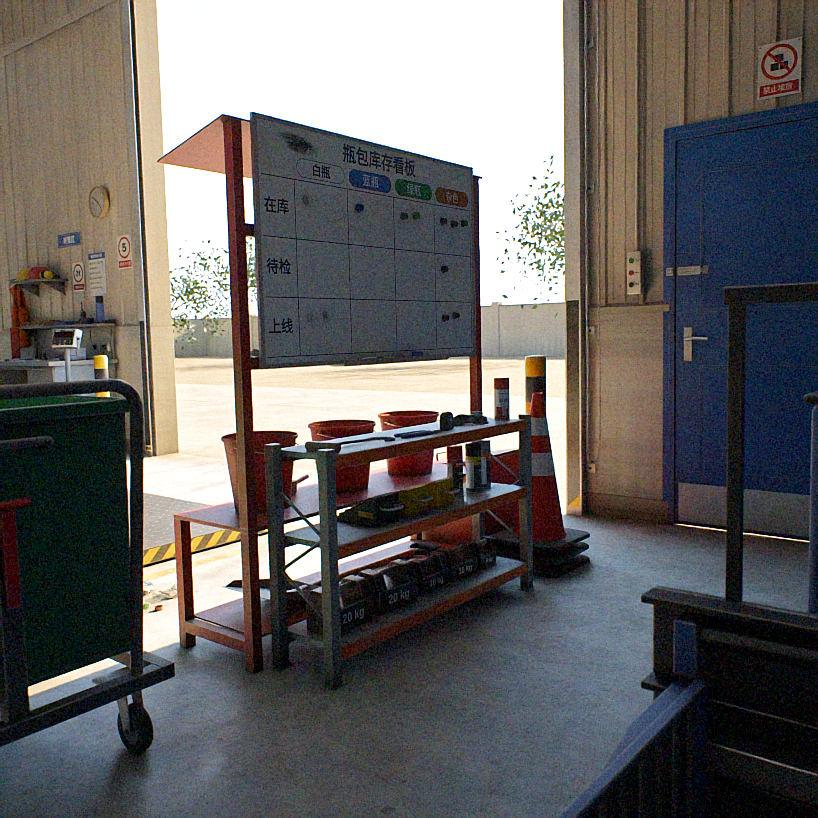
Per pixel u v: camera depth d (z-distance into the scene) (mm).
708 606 1343
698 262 4227
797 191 3903
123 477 2082
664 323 4360
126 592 2110
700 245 4211
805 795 1259
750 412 4124
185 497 5499
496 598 3278
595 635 2859
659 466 4448
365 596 2698
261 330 2547
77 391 1808
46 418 1893
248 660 2608
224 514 2782
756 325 4071
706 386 4253
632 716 2257
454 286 3350
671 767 1219
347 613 2622
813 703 1294
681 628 1363
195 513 2809
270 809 1853
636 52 4321
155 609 3221
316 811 1841
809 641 1290
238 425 2544
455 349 3372
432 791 1911
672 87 4252
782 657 1275
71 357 7461
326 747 2126
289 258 2632
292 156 2626
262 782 1966
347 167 2828
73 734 2227
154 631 2997
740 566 1352
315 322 2734
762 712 1296
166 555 3920
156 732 2228
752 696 1354
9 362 7675
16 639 1794
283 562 2612
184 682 2547
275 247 2583
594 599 3239
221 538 4176
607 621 2993
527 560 3361
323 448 2516
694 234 4229
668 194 4289
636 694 2392
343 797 1895
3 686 1787
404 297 3099
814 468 1578
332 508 2437
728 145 4086
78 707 1904
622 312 4498
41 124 8328
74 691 2500
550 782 1938
